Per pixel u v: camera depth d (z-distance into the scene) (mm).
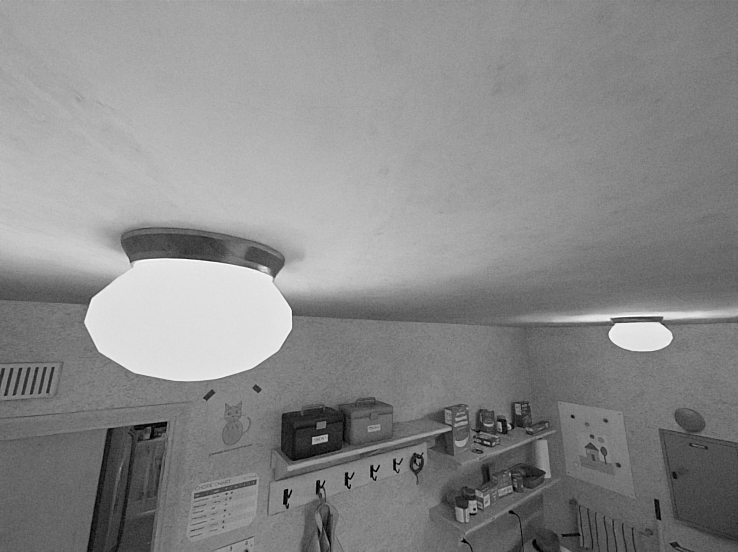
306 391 1510
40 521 1795
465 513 1671
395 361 1870
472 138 155
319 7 94
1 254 397
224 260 314
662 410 1970
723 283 538
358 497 1569
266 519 1304
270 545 1295
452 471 1983
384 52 109
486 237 308
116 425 1080
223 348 287
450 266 435
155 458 3946
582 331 2427
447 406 2062
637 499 2016
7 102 133
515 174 189
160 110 138
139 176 196
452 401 2098
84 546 1881
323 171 188
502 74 117
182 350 269
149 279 278
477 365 2327
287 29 101
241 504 1259
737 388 1712
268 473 1342
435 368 2060
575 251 353
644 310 1052
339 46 107
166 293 266
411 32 101
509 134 152
